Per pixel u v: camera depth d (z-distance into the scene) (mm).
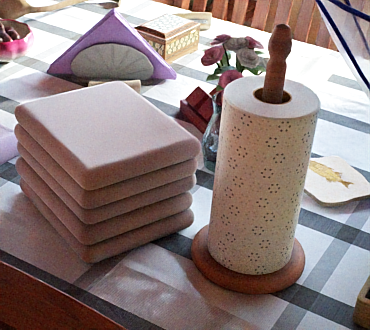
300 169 842
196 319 862
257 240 880
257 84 857
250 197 848
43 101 989
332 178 1128
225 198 871
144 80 1384
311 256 977
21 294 722
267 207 853
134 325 847
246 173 834
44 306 712
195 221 1026
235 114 809
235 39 1031
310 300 903
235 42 1030
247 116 798
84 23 1619
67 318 701
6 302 762
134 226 941
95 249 917
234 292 906
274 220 866
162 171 922
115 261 941
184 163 941
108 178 865
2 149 1119
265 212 857
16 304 750
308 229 1028
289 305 893
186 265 944
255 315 874
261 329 855
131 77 1380
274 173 827
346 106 1360
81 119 954
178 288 906
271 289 902
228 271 915
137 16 1675
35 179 989
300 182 858
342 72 1487
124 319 854
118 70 1372
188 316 866
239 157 829
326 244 1001
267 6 2213
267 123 792
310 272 948
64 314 698
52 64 1389
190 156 932
